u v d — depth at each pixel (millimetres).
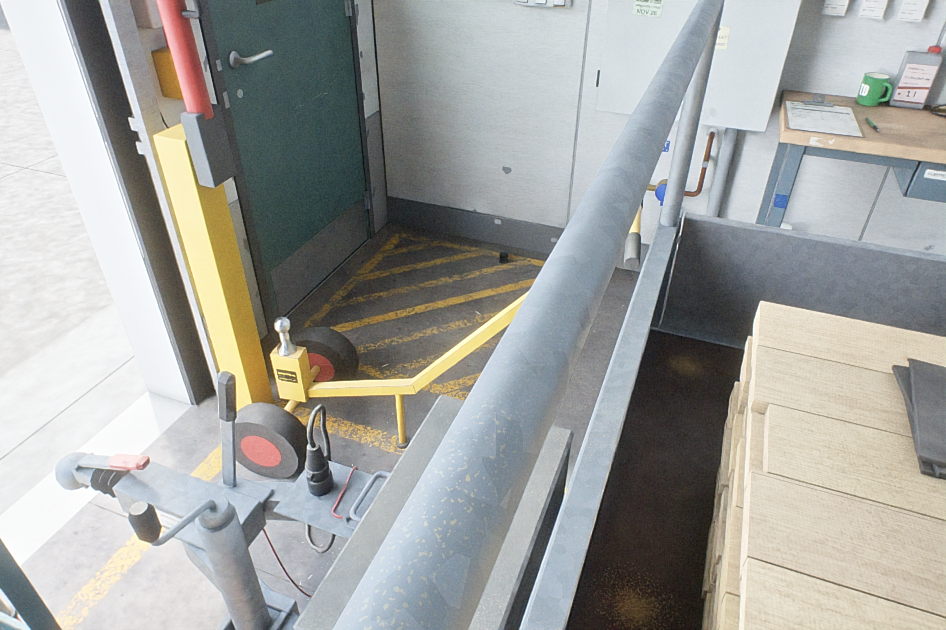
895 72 2268
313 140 2638
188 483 1376
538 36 2643
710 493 1181
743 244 1420
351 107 2853
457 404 1250
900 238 2556
